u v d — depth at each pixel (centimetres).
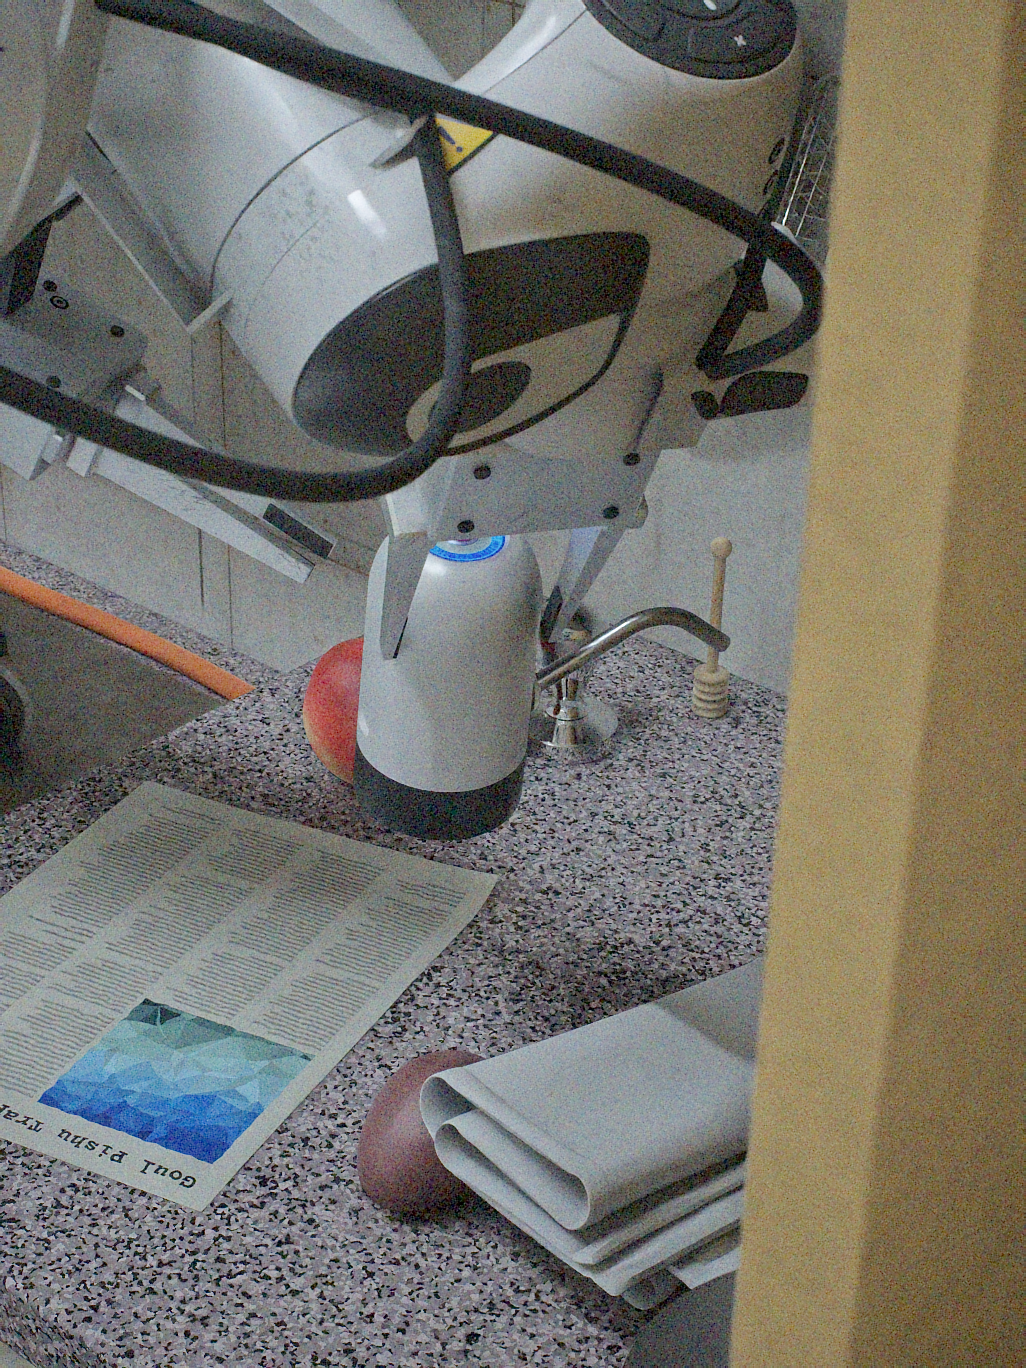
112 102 72.1
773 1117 32.0
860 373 26.9
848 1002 30.4
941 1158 32.8
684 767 139.7
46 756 149.5
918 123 25.3
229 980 121.4
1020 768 30.5
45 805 134.9
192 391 173.4
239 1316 101.9
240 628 179.5
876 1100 30.7
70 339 105.1
